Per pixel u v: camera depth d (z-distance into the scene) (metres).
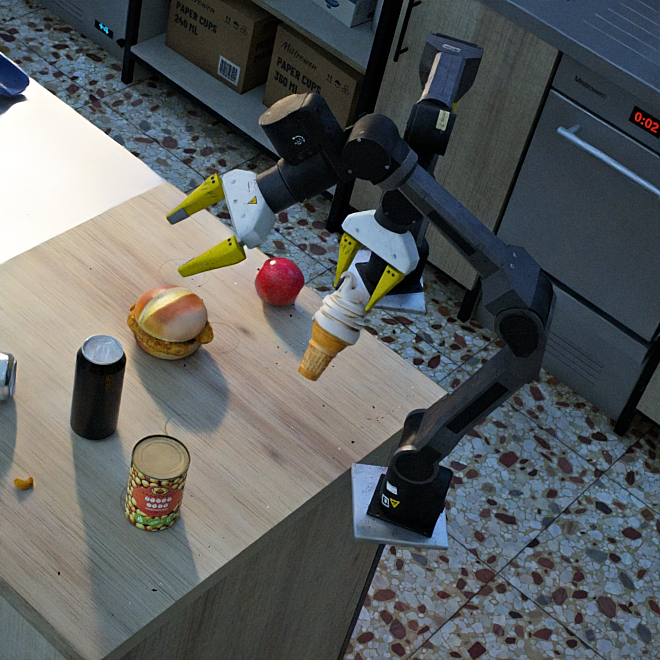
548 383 3.512
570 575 3.077
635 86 2.910
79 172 2.307
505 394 1.701
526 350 1.626
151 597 1.738
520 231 3.321
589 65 2.962
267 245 3.676
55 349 2.008
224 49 3.868
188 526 1.829
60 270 2.129
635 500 3.281
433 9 3.201
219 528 1.837
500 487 3.224
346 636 2.504
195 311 2.009
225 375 2.040
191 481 1.884
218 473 1.904
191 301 2.017
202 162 3.876
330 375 2.084
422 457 1.786
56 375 1.972
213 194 1.641
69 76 4.040
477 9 3.119
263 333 2.120
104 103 3.980
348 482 1.994
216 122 4.024
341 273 1.896
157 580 1.758
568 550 3.128
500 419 3.385
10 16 4.199
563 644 2.938
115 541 1.788
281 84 3.813
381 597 2.930
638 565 3.138
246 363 2.066
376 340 2.160
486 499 3.188
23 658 1.824
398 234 1.827
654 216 3.049
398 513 1.881
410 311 2.215
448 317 3.616
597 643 2.958
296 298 2.192
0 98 2.408
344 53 3.490
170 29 3.969
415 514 1.882
